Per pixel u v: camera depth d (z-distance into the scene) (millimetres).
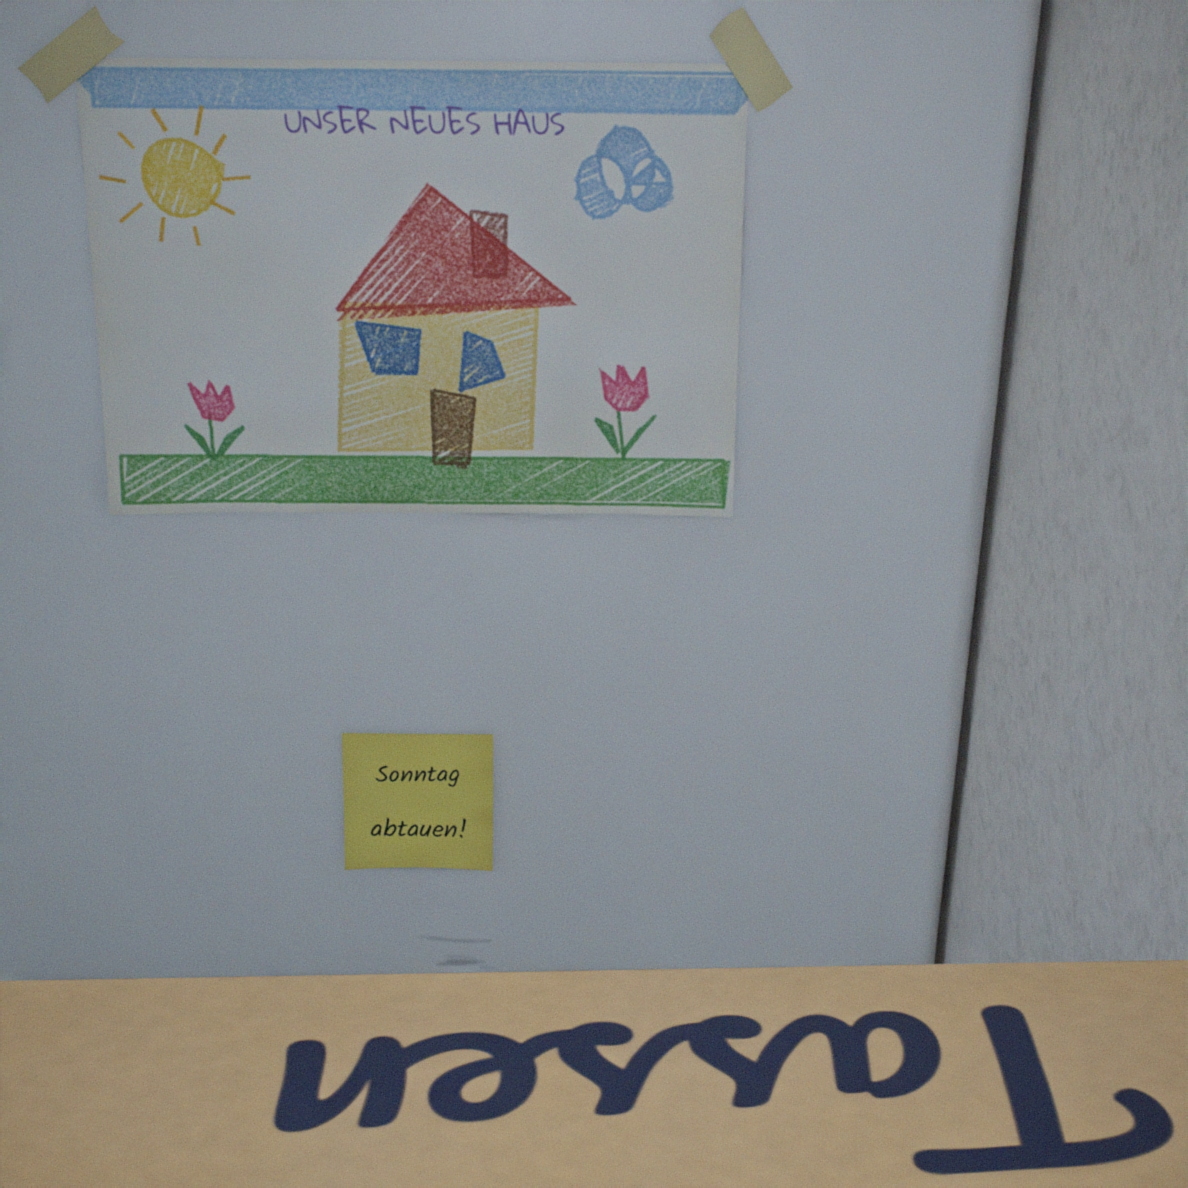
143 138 850
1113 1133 341
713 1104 345
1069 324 808
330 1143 331
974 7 842
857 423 909
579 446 906
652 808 979
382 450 904
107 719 953
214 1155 326
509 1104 342
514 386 894
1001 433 921
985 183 869
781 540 929
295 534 921
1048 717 826
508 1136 334
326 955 1005
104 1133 331
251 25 836
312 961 1006
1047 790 825
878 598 941
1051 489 830
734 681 955
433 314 881
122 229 864
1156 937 679
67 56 836
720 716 962
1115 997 382
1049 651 827
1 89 843
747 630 945
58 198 861
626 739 965
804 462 915
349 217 865
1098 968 392
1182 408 664
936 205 872
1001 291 889
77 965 1004
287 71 842
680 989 380
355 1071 349
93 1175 320
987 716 936
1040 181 860
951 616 945
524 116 851
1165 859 671
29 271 872
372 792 969
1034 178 870
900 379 901
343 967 1008
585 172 860
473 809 974
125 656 942
